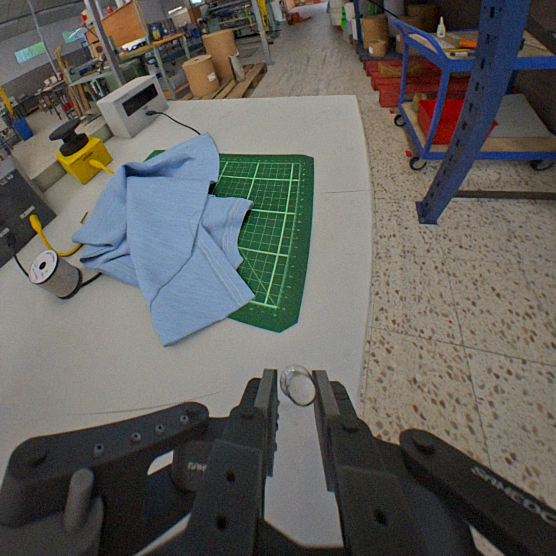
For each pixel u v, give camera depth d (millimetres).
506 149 396
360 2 2452
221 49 2589
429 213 504
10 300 136
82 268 185
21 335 100
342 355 64
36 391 58
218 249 174
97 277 171
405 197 668
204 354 91
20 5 5012
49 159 2449
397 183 753
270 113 396
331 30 4186
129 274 166
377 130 1137
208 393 64
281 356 77
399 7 2002
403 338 256
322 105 356
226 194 248
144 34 2360
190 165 316
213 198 229
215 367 80
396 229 574
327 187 203
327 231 157
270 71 2860
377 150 999
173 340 99
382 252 530
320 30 4482
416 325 264
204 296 133
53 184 385
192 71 2268
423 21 1374
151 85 538
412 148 870
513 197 282
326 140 272
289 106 395
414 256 443
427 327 243
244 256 165
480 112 295
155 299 130
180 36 2836
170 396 64
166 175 312
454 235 402
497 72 236
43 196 320
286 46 3914
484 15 242
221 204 214
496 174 442
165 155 363
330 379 54
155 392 67
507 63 213
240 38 4709
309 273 129
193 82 2341
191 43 9741
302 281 124
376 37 1943
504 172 419
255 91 2398
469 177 527
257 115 405
